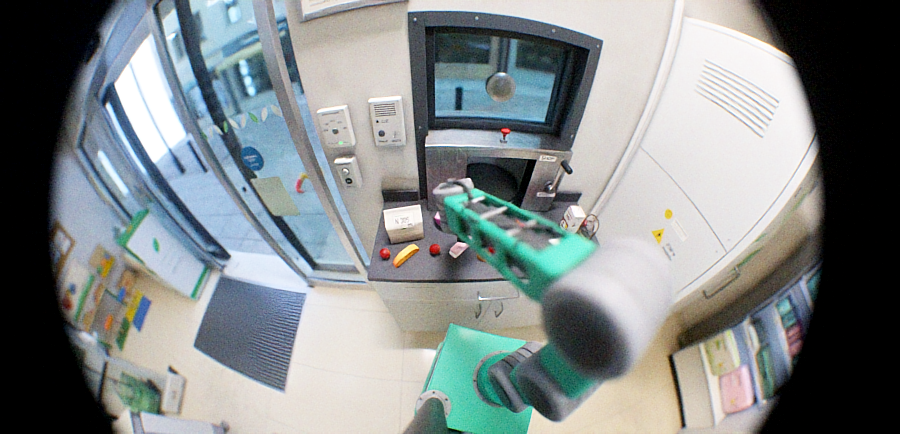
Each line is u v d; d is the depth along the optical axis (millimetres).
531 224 240
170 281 1018
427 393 435
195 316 1213
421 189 926
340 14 418
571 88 624
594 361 108
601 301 103
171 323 1066
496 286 752
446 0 409
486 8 421
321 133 715
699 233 384
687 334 933
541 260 175
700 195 379
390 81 593
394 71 569
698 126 346
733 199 248
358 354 1262
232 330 1224
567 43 510
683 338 964
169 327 1027
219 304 1360
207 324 1194
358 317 1453
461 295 810
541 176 773
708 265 335
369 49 511
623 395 883
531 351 335
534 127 770
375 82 592
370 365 1215
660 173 559
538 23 432
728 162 253
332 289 1602
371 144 764
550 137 761
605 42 429
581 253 164
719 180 297
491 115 892
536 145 705
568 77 601
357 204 999
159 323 1002
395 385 1130
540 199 863
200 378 836
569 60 555
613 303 98
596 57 473
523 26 446
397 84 601
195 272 1356
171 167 3943
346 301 1537
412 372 1195
